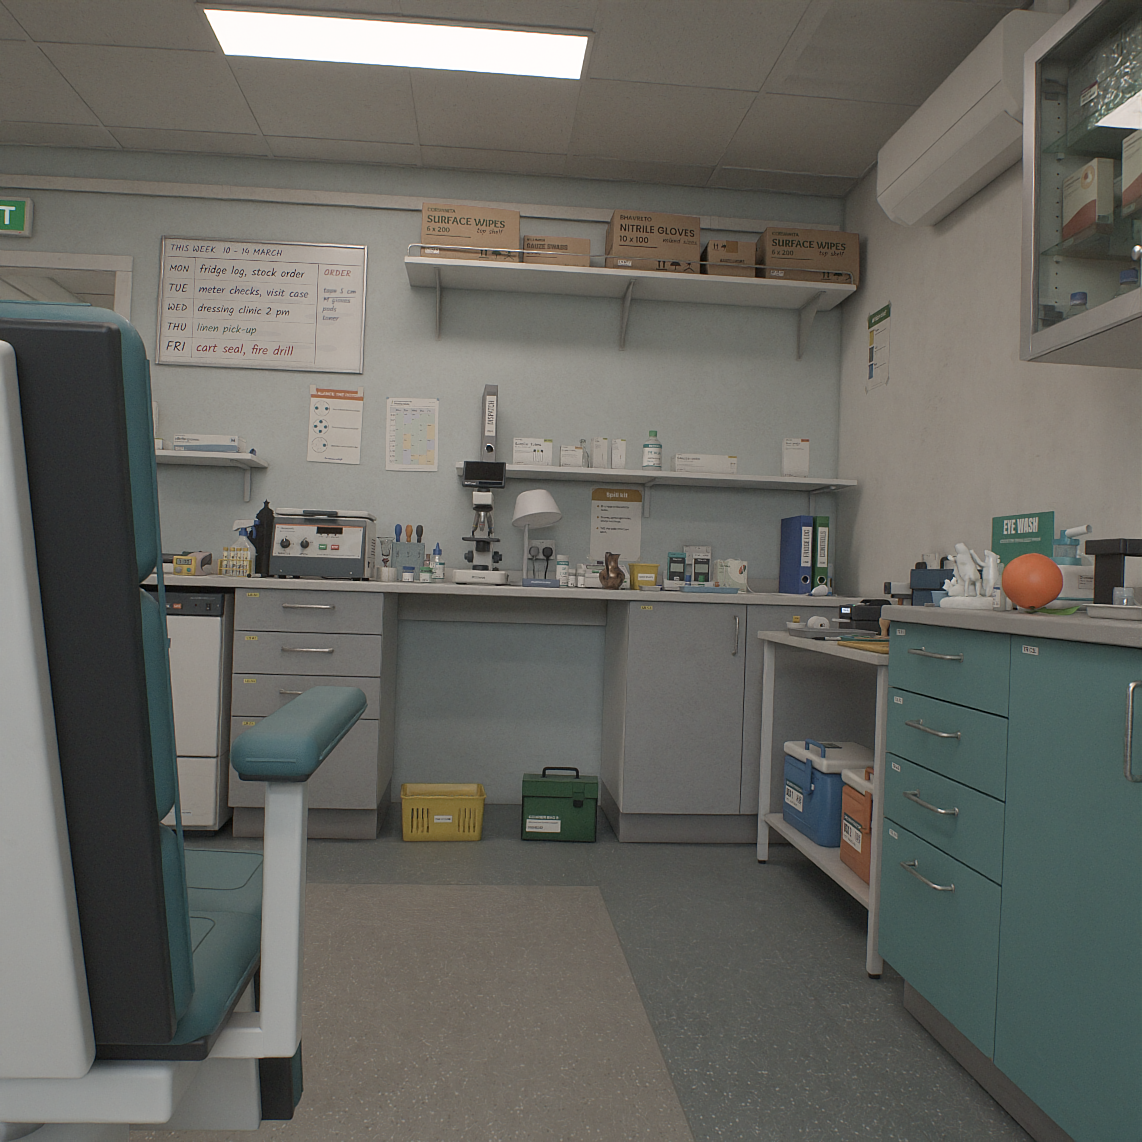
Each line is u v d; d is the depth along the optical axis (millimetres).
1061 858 1475
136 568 657
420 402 3940
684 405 4035
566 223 3996
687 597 3373
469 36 2940
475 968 2282
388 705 3630
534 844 3373
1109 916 1354
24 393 603
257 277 3882
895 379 3529
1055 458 2510
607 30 2906
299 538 3360
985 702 1720
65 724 673
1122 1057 1310
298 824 925
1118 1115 1311
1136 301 1729
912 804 1994
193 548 3861
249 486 3867
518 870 3066
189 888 1094
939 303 3195
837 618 3439
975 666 1760
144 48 3065
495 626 3963
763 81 3171
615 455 3764
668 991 2189
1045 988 1499
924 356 3296
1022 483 2663
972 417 2954
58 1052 722
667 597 3367
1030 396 2636
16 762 647
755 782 3411
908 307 3435
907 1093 1764
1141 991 1280
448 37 2949
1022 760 1594
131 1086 813
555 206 3966
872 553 3689
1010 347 2746
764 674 3241
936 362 3206
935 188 2938
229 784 3255
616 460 3763
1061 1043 1451
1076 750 1449
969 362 2982
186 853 1213
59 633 652
